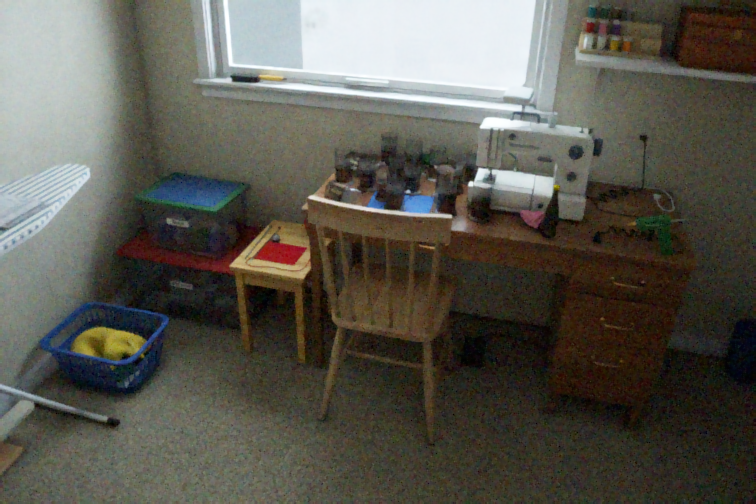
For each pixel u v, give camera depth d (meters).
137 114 2.746
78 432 2.171
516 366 2.556
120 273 2.800
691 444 2.189
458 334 2.740
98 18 2.403
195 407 2.303
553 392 2.267
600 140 2.012
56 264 2.389
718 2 2.018
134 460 2.071
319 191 2.260
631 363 2.095
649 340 2.035
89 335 2.412
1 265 2.121
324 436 2.196
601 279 1.977
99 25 2.415
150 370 2.424
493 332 2.758
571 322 2.081
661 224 1.862
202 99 2.713
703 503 1.963
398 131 2.544
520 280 2.723
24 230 1.658
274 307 2.887
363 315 2.083
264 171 2.805
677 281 1.911
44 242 2.309
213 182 2.725
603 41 2.059
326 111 2.586
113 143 2.617
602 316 2.039
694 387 2.458
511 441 2.194
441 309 2.125
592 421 2.286
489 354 2.622
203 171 2.893
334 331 2.738
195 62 2.636
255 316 2.821
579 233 2.019
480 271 2.755
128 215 2.796
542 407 2.348
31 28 2.087
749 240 2.368
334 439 2.185
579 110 2.311
